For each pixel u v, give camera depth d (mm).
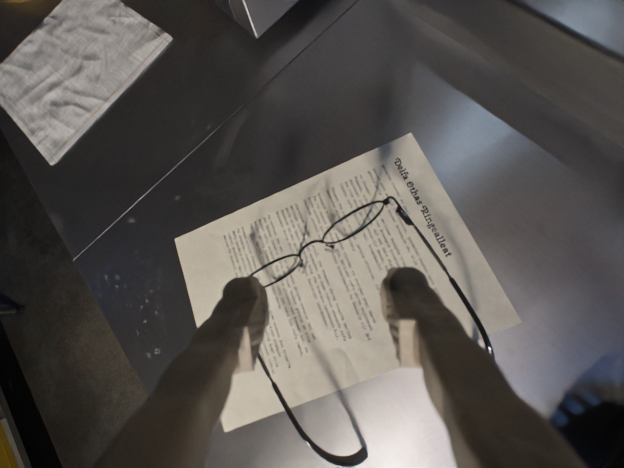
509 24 172
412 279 97
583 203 174
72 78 287
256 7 212
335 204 205
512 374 162
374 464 165
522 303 169
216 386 61
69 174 261
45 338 1145
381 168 204
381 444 167
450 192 191
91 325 1118
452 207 189
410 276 97
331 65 232
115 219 239
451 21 206
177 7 282
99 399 1043
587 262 167
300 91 232
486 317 171
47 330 1152
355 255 194
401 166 201
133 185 244
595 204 173
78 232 244
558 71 170
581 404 153
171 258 221
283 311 195
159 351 206
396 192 198
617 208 170
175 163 240
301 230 205
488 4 174
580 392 154
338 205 204
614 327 158
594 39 148
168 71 265
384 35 228
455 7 191
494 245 179
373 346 179
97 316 1121
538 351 162
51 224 1269
